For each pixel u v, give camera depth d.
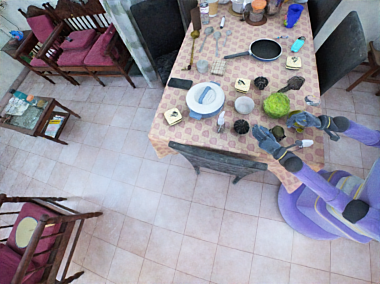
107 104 1.968
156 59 1.469
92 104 2.020
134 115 1.824
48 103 1.554
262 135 0.601
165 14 1.175
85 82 2.220
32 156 1.894
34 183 1.735
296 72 0.825
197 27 1.066
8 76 2.397
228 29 1.041
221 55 0.957
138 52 1.485
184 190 1.427
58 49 1.919
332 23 1.224
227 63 0.925
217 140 0.761
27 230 1.049
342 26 0.759
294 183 0.825
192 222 1.317
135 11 1.092
